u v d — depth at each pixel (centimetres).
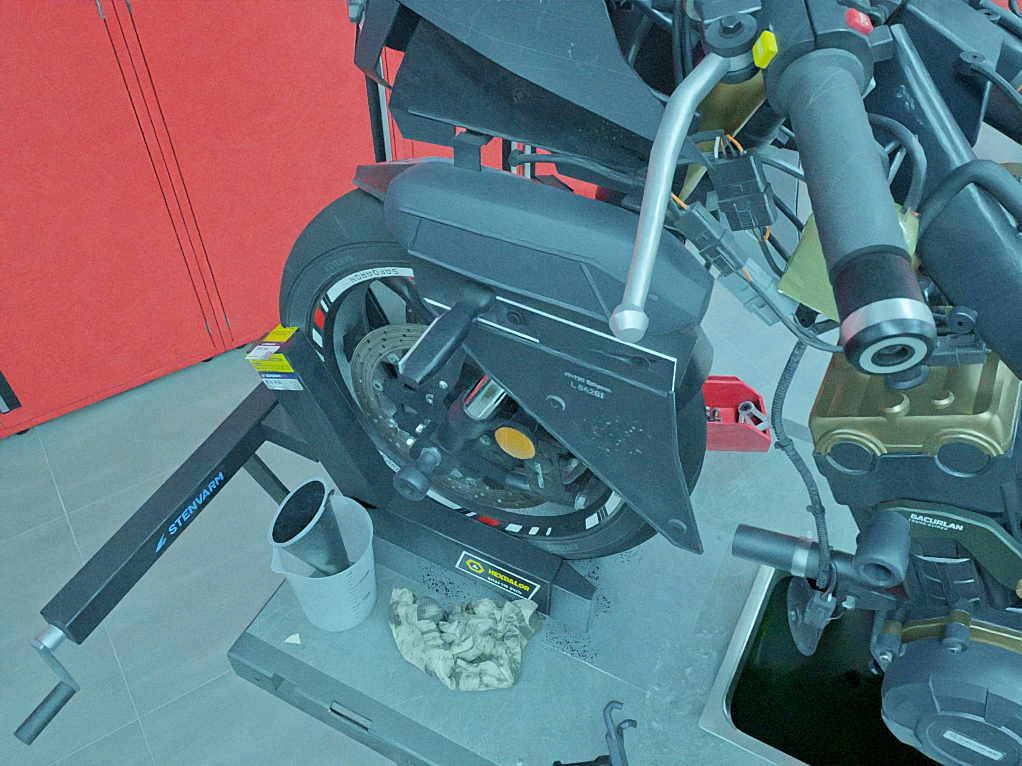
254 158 218.1
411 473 103.1
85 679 190.2
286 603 126.8
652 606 127.0
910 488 68.6
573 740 114.0
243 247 232.9
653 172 43.6
